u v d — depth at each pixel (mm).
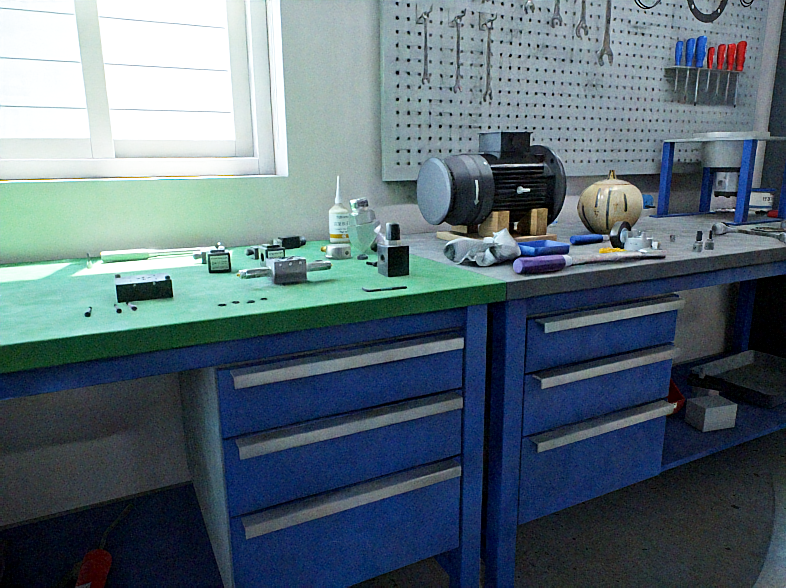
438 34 1753
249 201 1621
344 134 1707
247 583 1026
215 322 880
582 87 2045
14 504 1502
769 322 2692
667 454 1789
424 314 1091
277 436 972
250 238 1643
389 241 1173
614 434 1403
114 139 1592
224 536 1047
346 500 1048
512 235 1636
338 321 974
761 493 1892
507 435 1238
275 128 1717
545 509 1344
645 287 1358
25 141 1468
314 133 1666
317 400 1017
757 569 1544
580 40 2000
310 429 996
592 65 2045
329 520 1078
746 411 2085
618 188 1723
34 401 1475
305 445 1024
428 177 1573
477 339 1148
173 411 1642
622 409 1405
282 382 980
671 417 2043
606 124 2130
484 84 1861
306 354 1001
